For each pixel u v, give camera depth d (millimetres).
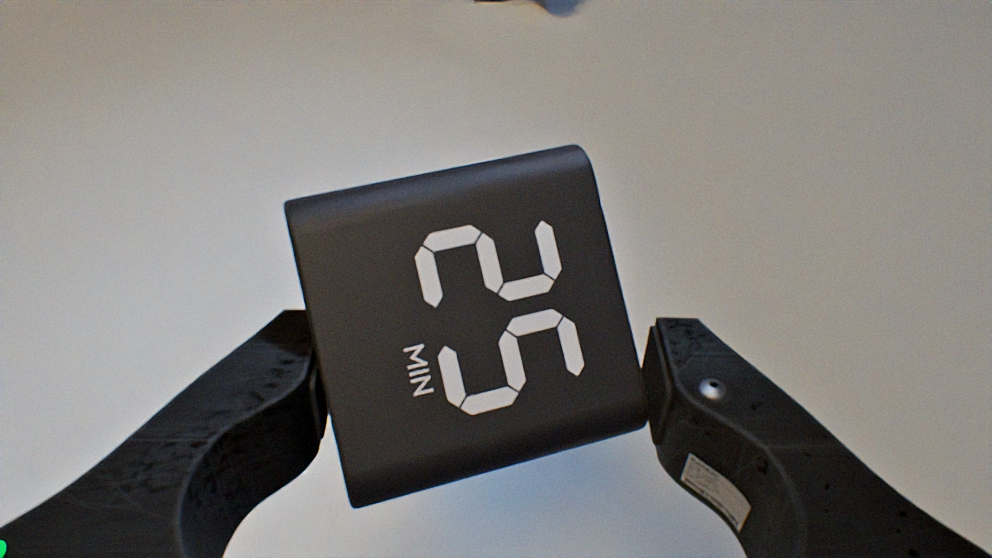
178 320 363
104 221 390
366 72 440
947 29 459
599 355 149
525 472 329
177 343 357
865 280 375
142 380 348
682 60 446
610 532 317
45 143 414
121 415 340
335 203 143
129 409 342
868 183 404
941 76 441
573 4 468
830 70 443
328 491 324
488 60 445
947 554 109
